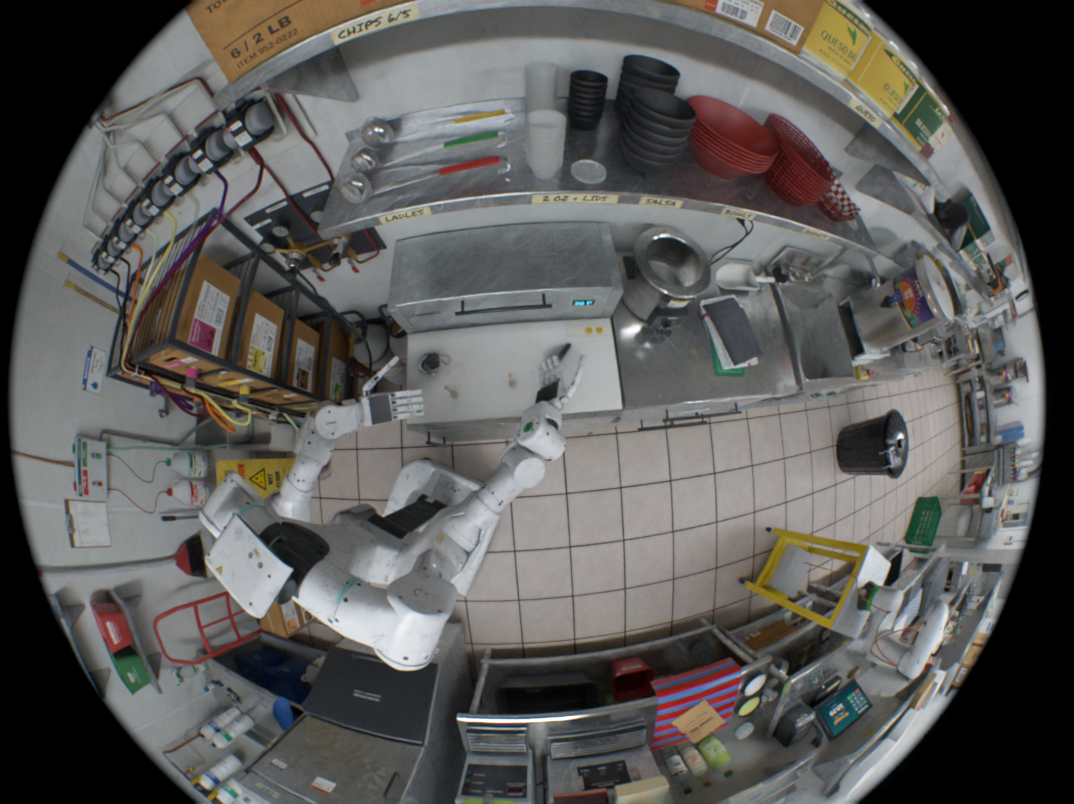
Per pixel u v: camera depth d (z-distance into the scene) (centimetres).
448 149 51.8
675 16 15.2
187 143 27.6
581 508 179.5
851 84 14.5
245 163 45.6
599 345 104.4
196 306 58.0
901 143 14.5
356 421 74.5
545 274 87.0
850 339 104.5
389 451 186.7
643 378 102.2
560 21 31.4
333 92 33.7
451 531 71.7
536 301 93.3
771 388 100.9
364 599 39.3
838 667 71.5
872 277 98.8
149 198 29.6
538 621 167.2
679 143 38.6
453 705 107.5
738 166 41.9
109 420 63.8
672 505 178.5
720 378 101.9
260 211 64.5
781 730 64.2
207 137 29.1
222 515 39.8
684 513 177.3
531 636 165.3
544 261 87.7
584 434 187.0
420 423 101.9
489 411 101.1
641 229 100.2
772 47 14.2
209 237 64.7
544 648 163.5
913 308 58.9
